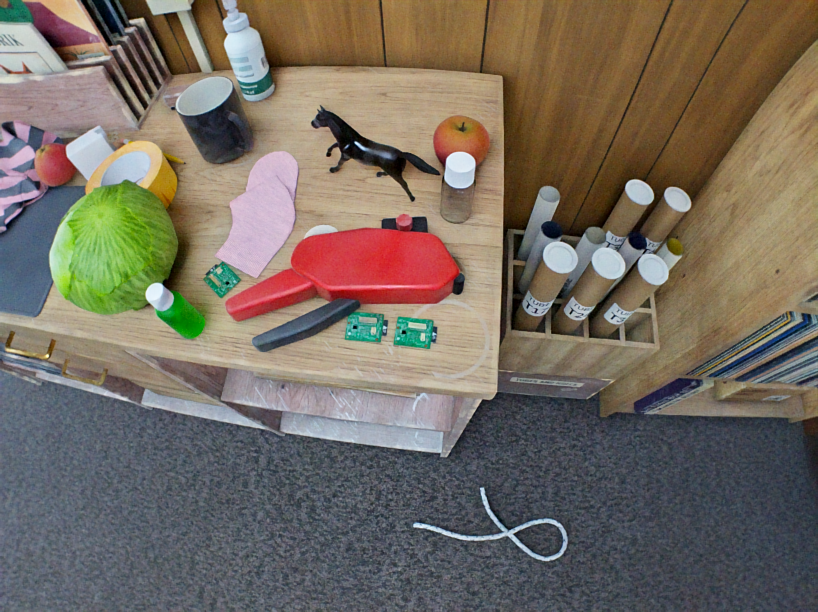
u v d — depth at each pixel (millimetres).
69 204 547
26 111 558
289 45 616
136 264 396
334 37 599
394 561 1091
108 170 508
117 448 1214
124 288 395
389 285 433
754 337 631
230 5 474
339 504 1157
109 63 505
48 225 532
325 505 1156
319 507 1154
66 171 537
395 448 1221
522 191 883
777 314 536
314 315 430
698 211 780
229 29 501
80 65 505
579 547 1087
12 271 501
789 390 1030
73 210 394
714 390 1172
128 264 390
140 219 399
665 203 728
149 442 1225
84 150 516
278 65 654
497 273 482
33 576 1033
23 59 485
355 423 1186
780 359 683
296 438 1236
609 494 1145
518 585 1052
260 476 1189
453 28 566
